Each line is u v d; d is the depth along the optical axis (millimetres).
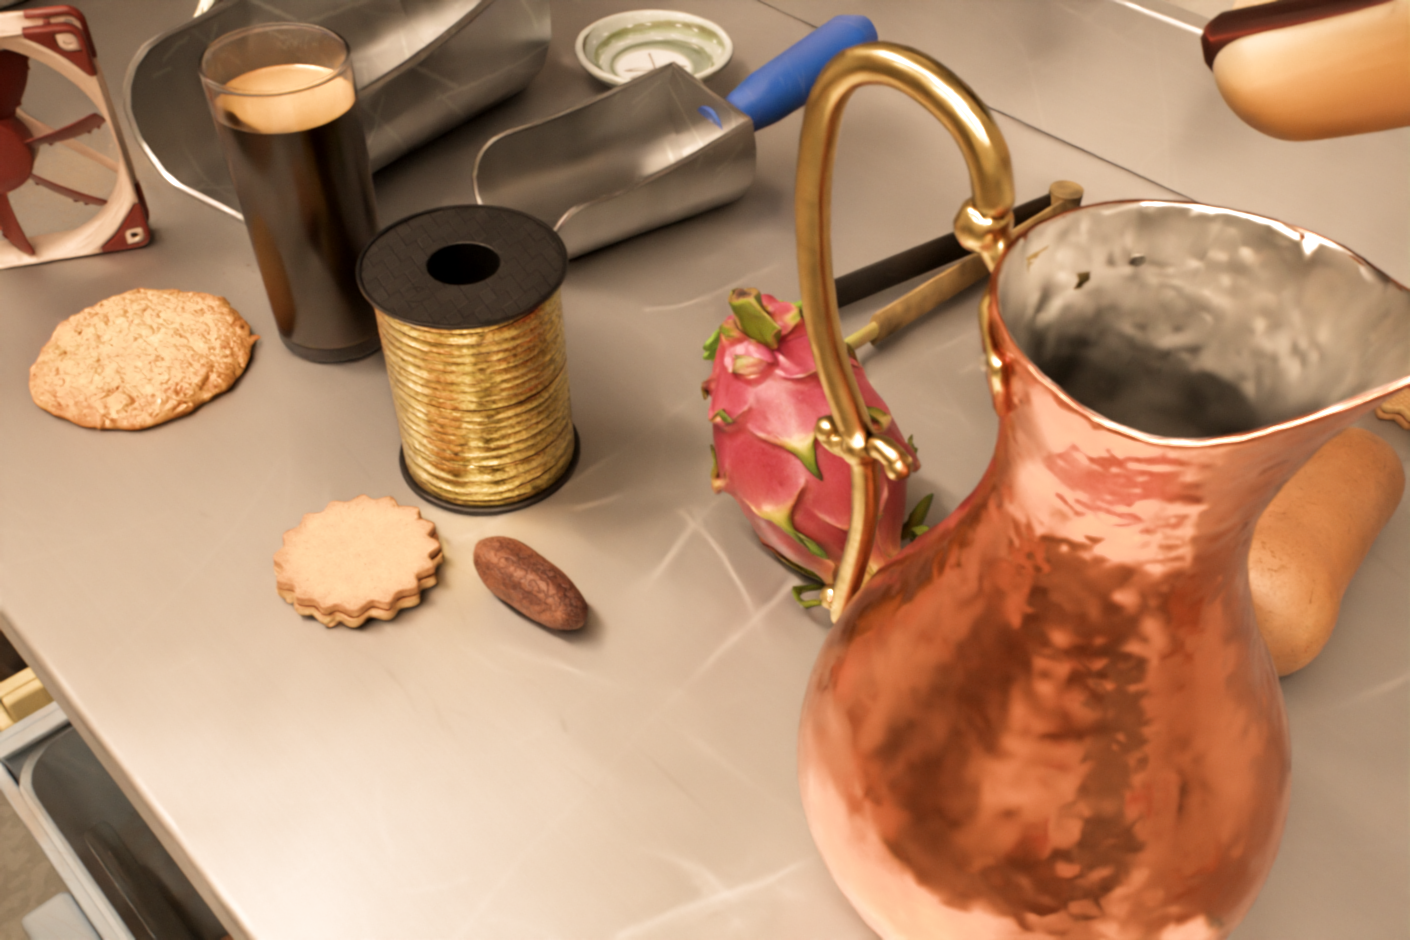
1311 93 368
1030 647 315
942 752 334
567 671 500
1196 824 327
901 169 753
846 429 375
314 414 602
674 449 587
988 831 331
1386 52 354
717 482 519
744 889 438
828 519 494
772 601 525
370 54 820
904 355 636
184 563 537
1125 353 327
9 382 615
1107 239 310
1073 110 758
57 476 572
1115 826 323
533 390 526
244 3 751
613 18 832
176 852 461
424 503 562
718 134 716
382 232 527
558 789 464
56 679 497
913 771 340
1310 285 300
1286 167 681
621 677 498
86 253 684
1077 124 761
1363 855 449
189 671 499
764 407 493
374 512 544
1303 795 465
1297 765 474
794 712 487
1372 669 504
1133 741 317
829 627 516
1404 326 270
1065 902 331
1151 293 318
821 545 503
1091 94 745
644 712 487
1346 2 372
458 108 745
